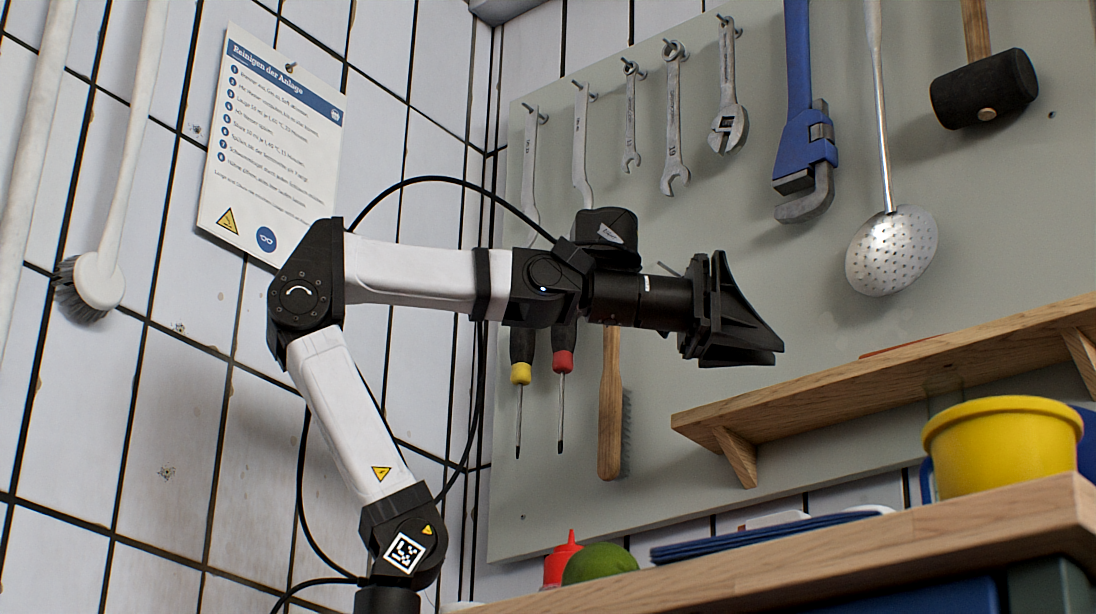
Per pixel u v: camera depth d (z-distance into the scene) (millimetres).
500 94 2403
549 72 2346
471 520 2099
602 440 1907
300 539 1867
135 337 1756
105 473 1673
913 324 1726
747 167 1974
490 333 2213
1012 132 1735
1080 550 995
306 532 1592
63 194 1730
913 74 1857
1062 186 1668
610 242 1631
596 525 1913
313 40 2136
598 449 1906
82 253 1729
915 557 1018
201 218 1861
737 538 1118
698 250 1975
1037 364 1596
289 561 1846
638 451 1914
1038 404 1041
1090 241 1622
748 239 1928
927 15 1877
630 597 1156
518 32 2432
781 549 1087
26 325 1646
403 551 1450
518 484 2024
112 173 1793
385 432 1520
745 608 1122
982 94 1709
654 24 2235
